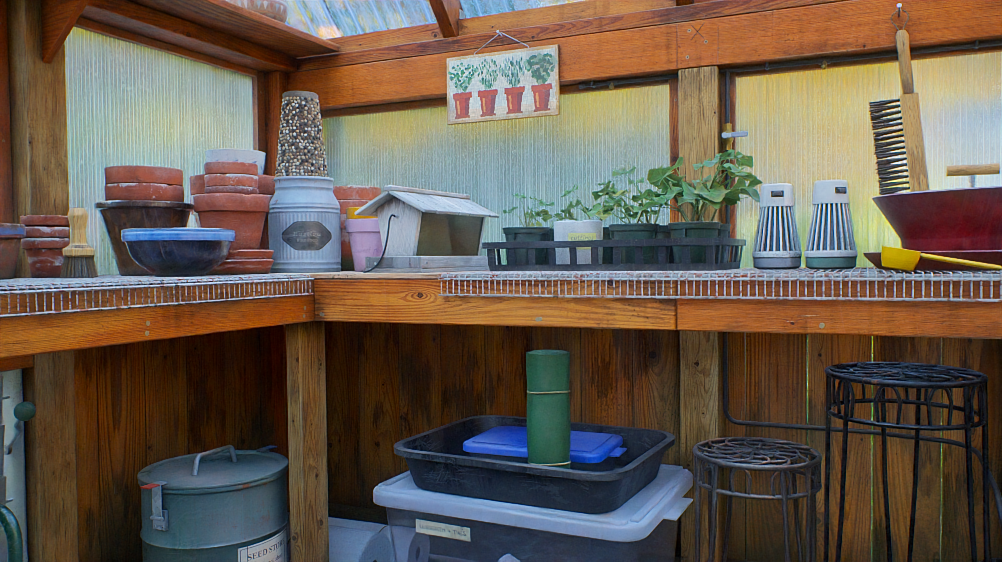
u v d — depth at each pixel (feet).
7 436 5.365
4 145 5.262
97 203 5.425
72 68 5.781
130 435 6.321
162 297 4.290
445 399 7.330
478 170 7.045
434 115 7.205
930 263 4.310
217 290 4.686
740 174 5.043
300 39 6.887
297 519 5.623
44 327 3.701
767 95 6.044
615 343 6.659
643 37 6.184
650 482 5.581
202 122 6.911
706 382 6.075
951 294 3.912
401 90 7.074
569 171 6.703
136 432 6.373
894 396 5.819
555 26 6.470
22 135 5.260
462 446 6.268
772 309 4.276
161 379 6.598
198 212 5.568
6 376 5.349
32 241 4.992
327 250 5.994
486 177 7.016
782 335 6.120
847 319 4.128
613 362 6.671
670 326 4.502
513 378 7.046
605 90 6.530
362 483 7.732
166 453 6.646
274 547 5.653
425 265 5.409
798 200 5.979
